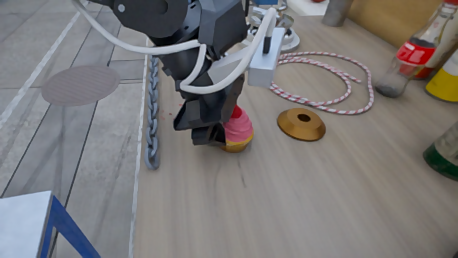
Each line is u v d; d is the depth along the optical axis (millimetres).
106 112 1749
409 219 307
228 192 335
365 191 336
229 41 298
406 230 296
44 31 2841
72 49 2495
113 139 1550
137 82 2043
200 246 282
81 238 682
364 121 444
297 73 568
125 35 2759
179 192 335
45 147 1498
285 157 381
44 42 2619
